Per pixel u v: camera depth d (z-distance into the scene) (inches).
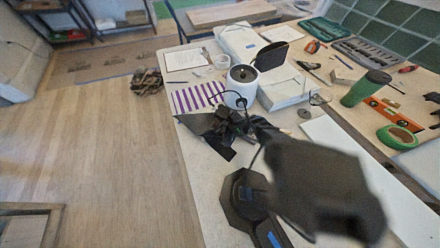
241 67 27.11
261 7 57.60
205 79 35.70
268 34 45.98
